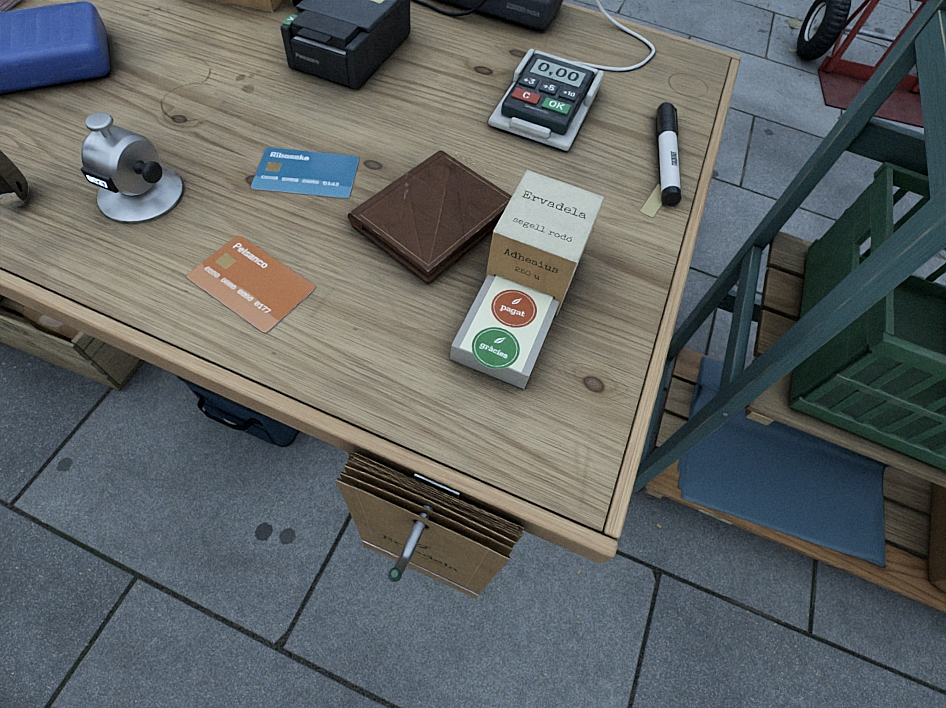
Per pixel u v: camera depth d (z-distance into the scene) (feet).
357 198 1.506
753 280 2.598
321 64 1.718
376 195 1.440
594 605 3.250
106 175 1.293
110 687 2.839
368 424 1.166
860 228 2.165
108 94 1.653
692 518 3.574
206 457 3.522
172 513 3.324
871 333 1.786
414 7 2.047
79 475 3.393
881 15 7.518
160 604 3.063
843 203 5.336
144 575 3.133
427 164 1.517
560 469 1.149
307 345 1.253
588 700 2.992
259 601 3.114
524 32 2.017
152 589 3.099
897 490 3.296
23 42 1.579
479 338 1.222
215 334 1.249
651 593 3.310
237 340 1.245
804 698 3.074
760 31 6.958
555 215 1.233
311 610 3.114
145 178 1.324
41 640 2.919
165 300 1.285
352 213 1.400
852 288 1.563
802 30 6.642
